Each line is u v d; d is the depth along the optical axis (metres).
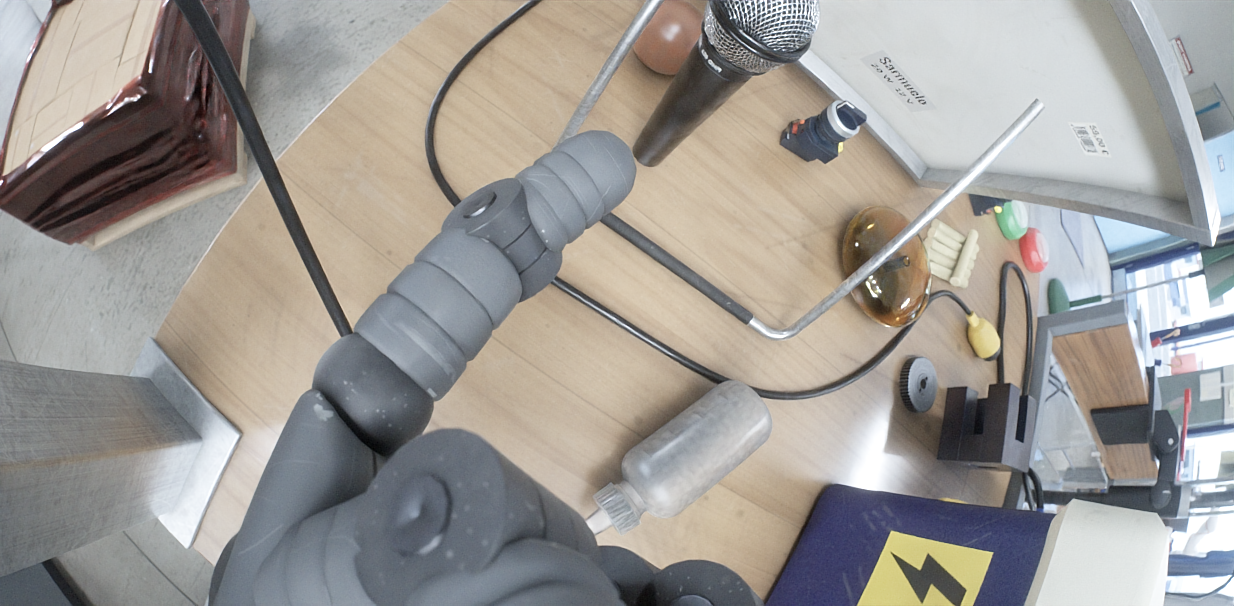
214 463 0.176
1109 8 0.097
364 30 1.025
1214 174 1.577
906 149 0.407
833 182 0.378
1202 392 1.566
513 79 0.291
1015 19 0.159
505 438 0.248
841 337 0.347
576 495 0.255
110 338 0.634
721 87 0.213
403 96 0.261
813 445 0.319
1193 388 1.692
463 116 0.274
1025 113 0.183
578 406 0.266
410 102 0.263
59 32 0.287
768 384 0.314
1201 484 0.681
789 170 0.361
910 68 0.286
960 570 0.173
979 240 0.465
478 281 0.065
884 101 0.364
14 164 0.244
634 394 0.279
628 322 0.281
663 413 0.283
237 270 0.206
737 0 0.162
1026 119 0.183
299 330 0.217
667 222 0.310
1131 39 0.090
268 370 0.205
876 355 0.358
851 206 0.380
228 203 0.830
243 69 0.835
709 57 0.200
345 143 0.243
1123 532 0.101
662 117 0.258
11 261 0.430
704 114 0.241
